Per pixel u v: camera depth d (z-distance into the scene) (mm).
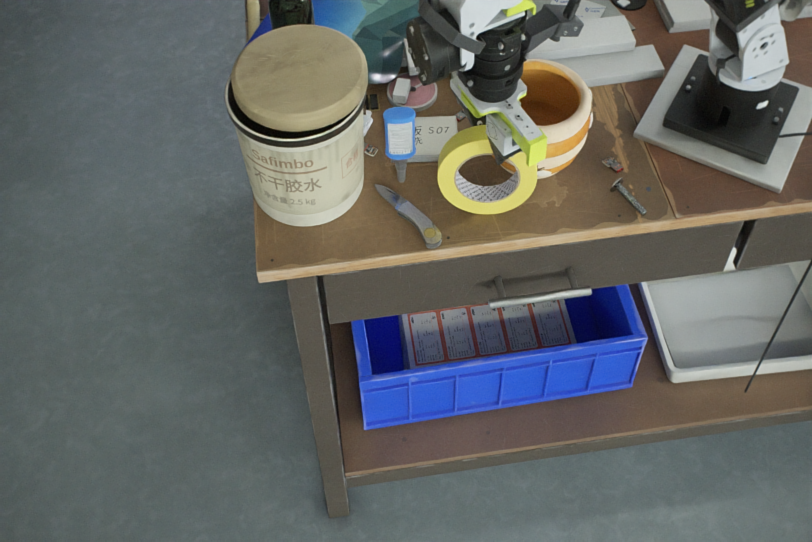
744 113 1153
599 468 1735
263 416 1813
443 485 1719
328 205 1095
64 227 2120
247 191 2179
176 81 2421
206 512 1695
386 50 1312
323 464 1521
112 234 2105
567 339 1628
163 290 2006
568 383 1601
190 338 1928
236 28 2552
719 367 1607
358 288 1183
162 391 1852
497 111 963
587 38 1277
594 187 1149
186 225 2118
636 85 1262
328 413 1400
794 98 1204
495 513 1684
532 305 1674
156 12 2600
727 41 1100
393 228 1113
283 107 994
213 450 1770
